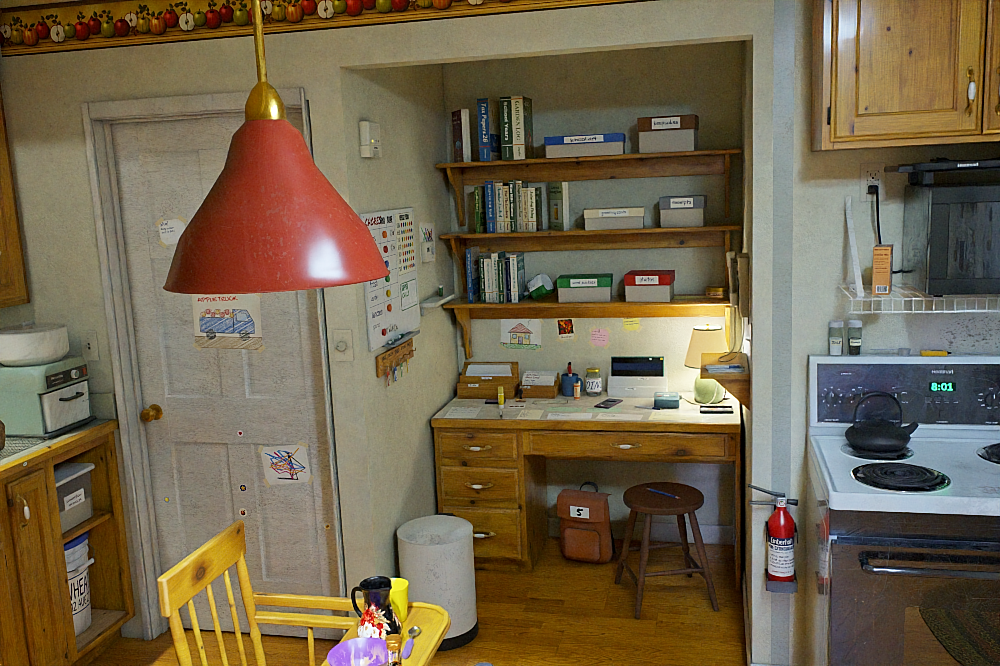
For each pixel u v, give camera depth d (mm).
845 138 2484
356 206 3244
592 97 4150
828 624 2438
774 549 2964
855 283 2850
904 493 2355
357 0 3049
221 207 1166
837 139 2489
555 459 4459
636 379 4240
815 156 2812
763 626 3108
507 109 3987
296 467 3502
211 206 1178
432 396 4100
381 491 3471
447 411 4123
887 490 2380
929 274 2443
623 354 4323
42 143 3410
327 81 3121
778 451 2994
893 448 2620
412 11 3014
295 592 3600
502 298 4176
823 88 2488
